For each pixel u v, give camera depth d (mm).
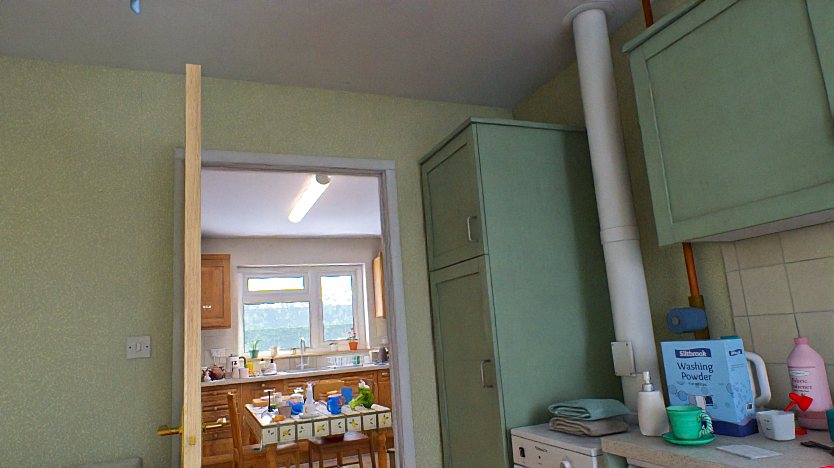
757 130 1395
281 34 2152
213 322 5565
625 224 1959
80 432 2007
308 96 2611
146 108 2321
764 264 1690
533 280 2174
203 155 2358
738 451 1225
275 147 2500
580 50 2128
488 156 2211
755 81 1400
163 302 2197
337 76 2530
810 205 1267
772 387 1666
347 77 2547
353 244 6630
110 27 2022
